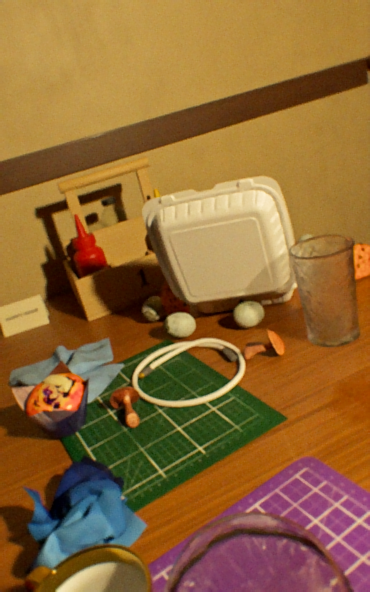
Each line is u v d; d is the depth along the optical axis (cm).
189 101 119.5
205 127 121.8
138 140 116.7
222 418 60.5
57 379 65.2
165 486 52.4
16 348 96.0
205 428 59.6
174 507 50.0
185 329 80.7
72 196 100.0
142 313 91.0
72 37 106.9
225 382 67.4
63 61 107.4
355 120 137.7
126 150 116.2
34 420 62.6
